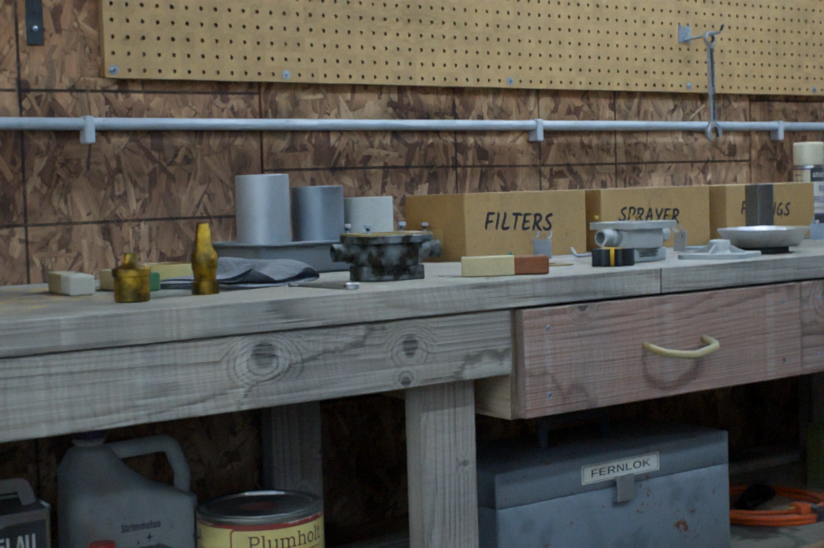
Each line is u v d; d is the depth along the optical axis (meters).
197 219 2.160
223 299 1.556
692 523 2.091
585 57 2.601
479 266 1.817
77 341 1.408
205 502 1.776
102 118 2.039
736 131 2.894
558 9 2.558
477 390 1.833
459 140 2.462
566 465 1.936
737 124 2.856
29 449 2.010
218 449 2.193
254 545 1.682
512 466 1.911
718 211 2.603
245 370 1.530
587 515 1.962
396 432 2.398
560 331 1.795
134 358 1.451
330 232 2.099
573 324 1.808
